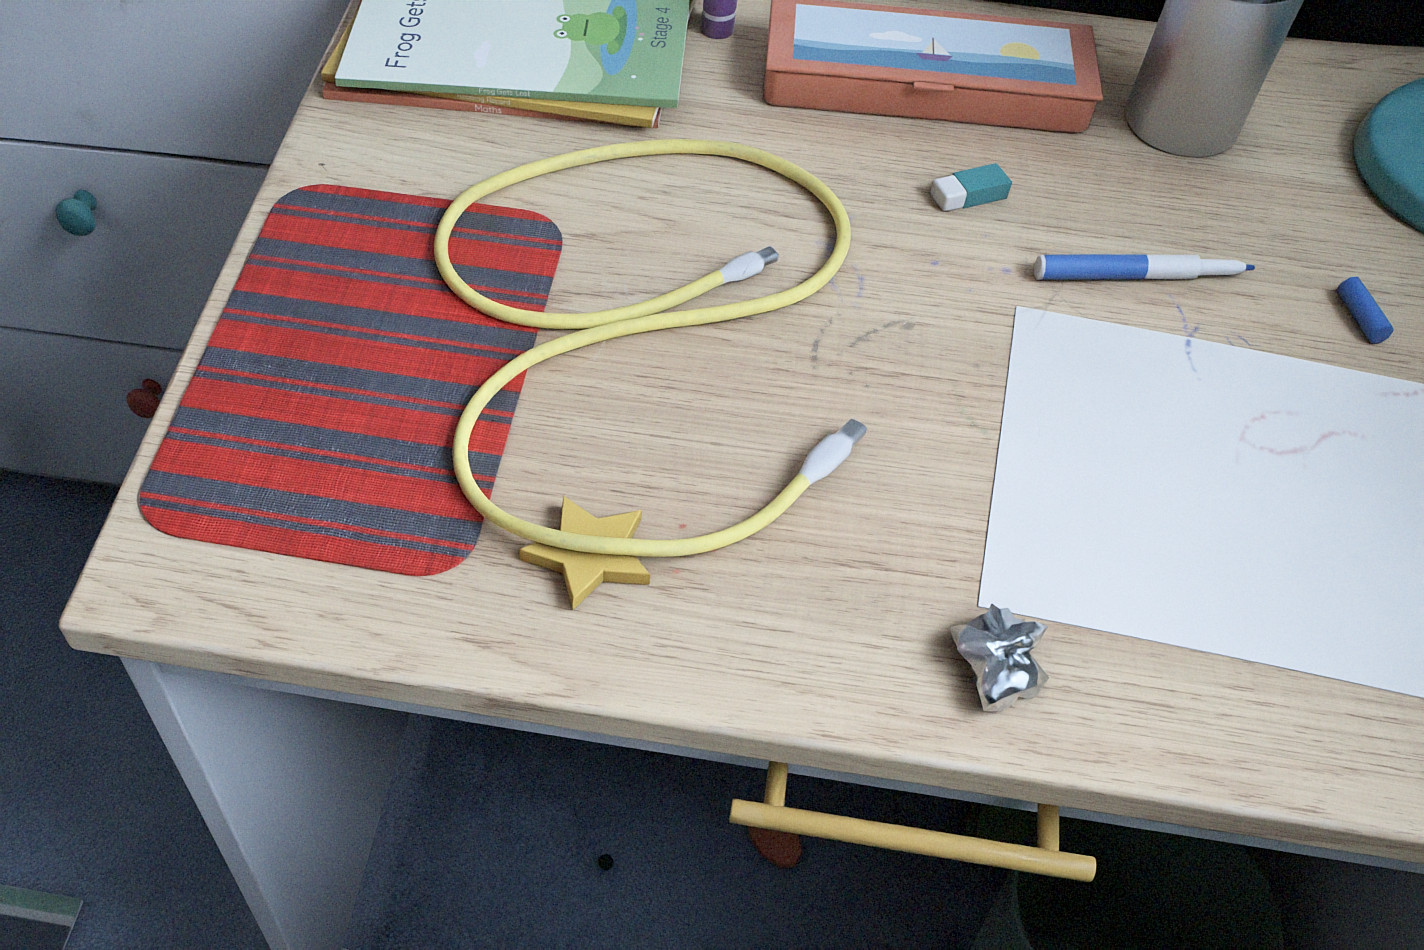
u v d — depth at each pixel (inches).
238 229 44.12
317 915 42.44
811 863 50.45
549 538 24.33
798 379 27.25
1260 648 23.82
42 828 51.19
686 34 33.36
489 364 27.37
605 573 24.37
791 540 25.13
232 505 25.45
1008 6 34.11
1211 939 42.14
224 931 49.03
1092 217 29.83
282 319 28.03
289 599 24.42
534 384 27.19
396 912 49.40
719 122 31.52
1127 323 28.09
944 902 49.65
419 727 53.53
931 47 31.25
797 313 28.23
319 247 29.17
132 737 53.27
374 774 47.09
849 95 31.24
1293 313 28.30
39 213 45.02
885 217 29.79
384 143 31.12
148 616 24.21
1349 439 26.41
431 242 29.25
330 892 43.60
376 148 31.03
